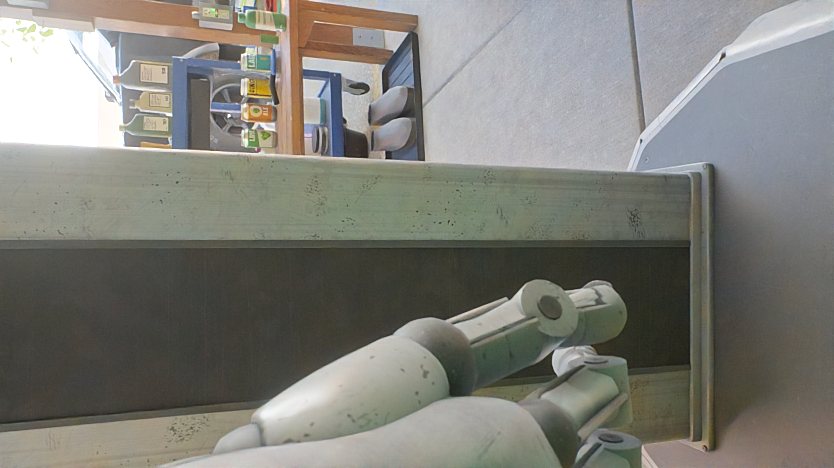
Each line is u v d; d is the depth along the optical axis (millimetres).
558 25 1304
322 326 481
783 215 532
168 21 2220
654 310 591
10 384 410
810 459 509
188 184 449
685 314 603
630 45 1091
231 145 5104
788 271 527
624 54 1105
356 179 491
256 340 464
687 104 635
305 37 2172
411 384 120
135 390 436
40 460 416
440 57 1925
